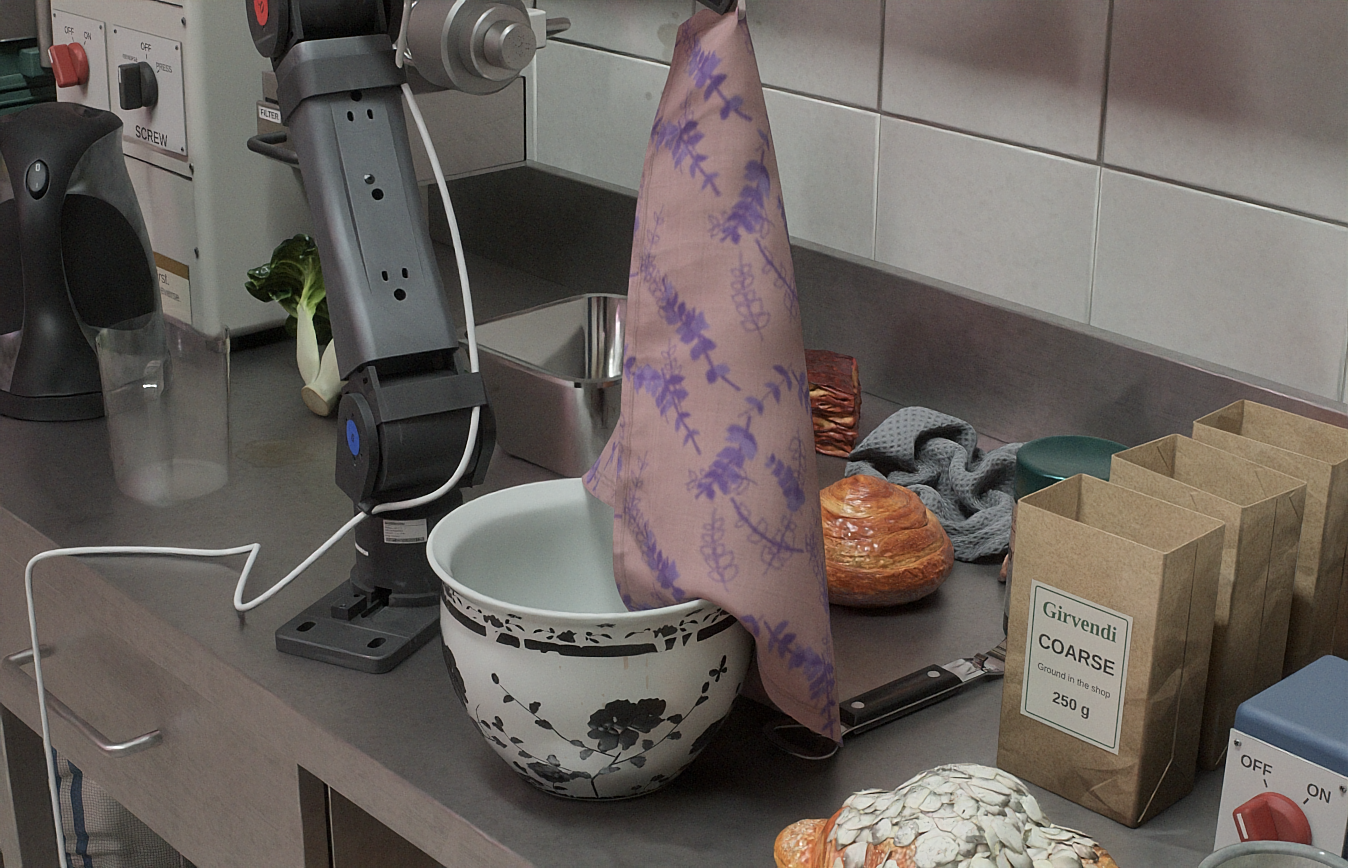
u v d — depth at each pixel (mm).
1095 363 1438
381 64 1209
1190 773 1053
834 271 1606
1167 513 1032
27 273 1450
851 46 1565
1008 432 1513
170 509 1388
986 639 1224
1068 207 1449
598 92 1794
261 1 1222
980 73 1478
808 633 1004
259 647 1203
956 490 1373
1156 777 1028
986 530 1326
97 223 1505
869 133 1573
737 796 1057
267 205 1658
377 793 1089
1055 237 1464
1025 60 1445
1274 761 925
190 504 1396
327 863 1242
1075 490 1066
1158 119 1374
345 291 1188
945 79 1504
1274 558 1056
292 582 1285
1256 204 1337
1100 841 1018
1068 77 1421
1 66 1983
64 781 1890
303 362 1550
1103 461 1190
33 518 1370
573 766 1018
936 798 914
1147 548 980
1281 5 1283
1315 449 1145
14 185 1449
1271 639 1078
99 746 1324
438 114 1510
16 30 1966
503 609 979
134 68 1615
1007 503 1353
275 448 1492
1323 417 1310
